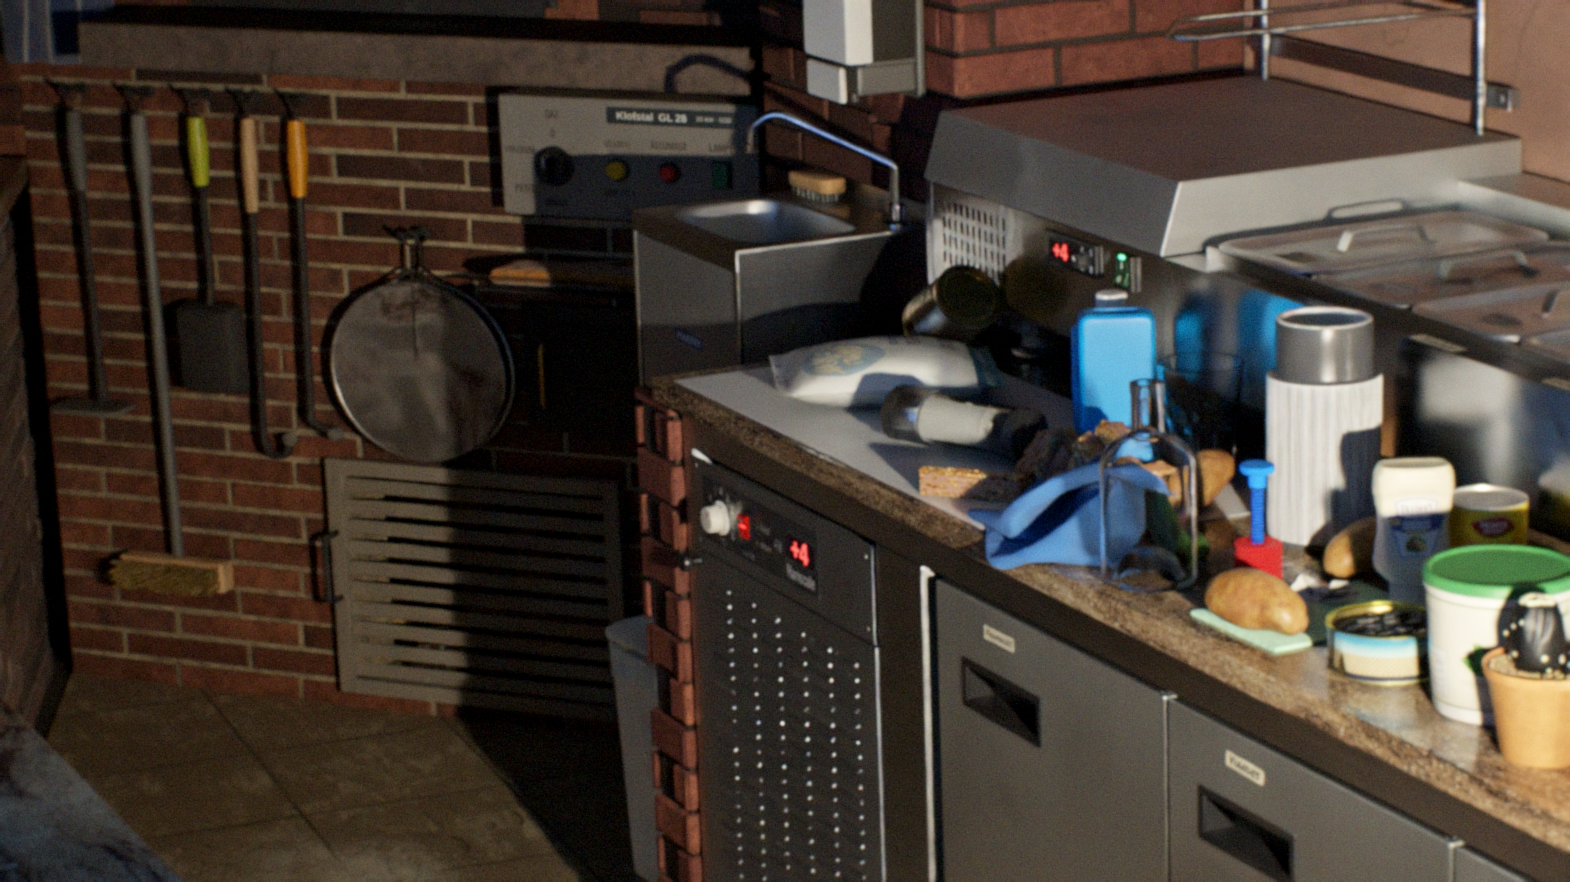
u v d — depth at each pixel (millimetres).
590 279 5632
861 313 4922
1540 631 3265
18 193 6016
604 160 5644
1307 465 3880
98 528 6279
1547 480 3724
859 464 4275
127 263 6119
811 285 4883
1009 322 4666
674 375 4700
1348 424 3866
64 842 3164
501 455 5937
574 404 5836
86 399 6181
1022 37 4836
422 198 5869
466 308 5829
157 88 6007
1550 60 4407
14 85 6118
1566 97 4392
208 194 6021
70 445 6256
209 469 6158
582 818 5643
